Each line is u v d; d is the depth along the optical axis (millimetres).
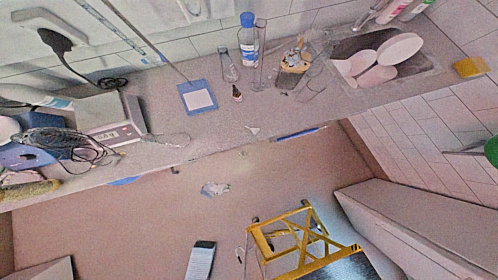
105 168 408
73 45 292
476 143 561
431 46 516
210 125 440
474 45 494
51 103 371
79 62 398
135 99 441
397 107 822
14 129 340
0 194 297
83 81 469
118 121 374
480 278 415
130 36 335
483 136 569
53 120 410
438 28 550
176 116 447
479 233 537
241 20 323
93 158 415
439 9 528
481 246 493
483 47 480
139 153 418
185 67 492
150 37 384
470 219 602
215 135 432
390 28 542
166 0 284
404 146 888
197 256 1034
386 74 570
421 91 471
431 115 693
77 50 363
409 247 632
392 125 898
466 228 569
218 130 436
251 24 331
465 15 484
